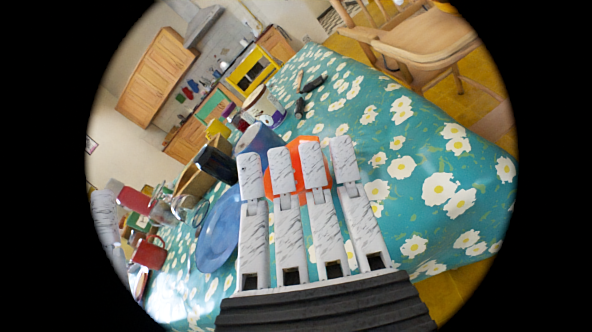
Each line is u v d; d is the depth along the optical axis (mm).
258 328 57
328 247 90
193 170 755
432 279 666
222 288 289
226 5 2939
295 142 281
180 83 3610
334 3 629
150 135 3787
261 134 313
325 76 473
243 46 3406
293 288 72
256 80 1562
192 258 429
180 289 386
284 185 111
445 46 279
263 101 474
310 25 3351
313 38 3503
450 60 262
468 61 1088
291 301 64
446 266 228
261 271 87
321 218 100
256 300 66
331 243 91
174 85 3350
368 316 55
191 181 574
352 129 307
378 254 91
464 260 212
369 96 321
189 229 547
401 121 244
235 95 3360
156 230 824
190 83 3611
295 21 3276
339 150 113
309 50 770
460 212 159
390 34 425
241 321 58
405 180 197
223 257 316
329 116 377
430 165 186
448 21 306
